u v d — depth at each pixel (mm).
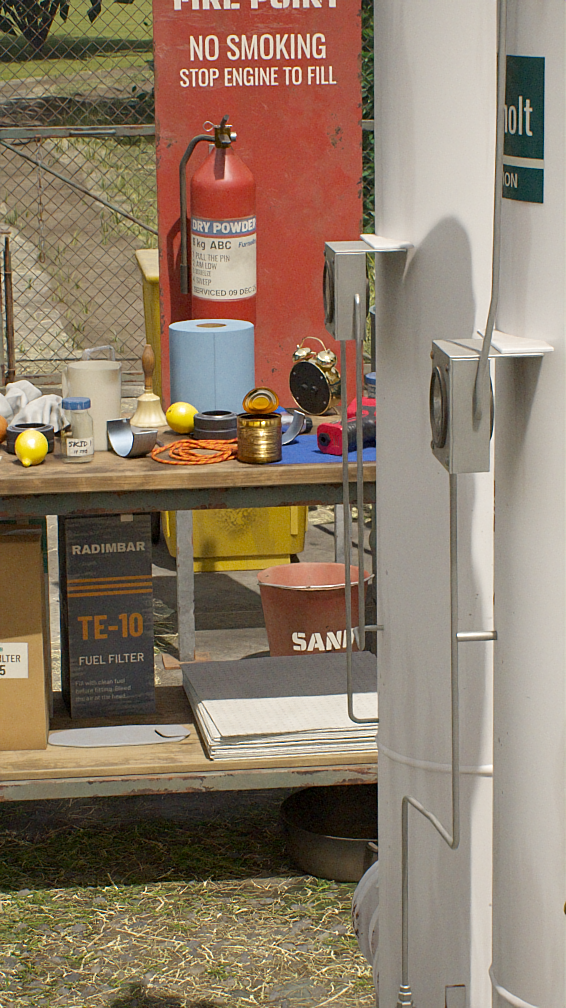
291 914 4898
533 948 2313
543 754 2266
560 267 2164
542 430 2206
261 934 4811
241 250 6162
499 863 2348
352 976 4614
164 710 5246
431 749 2997
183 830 5370
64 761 4934
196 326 5188
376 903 3511
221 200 6111
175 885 5063
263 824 5388
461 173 2839
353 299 2855
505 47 2084
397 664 3010
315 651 6291
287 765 4936
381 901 3119
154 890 5038
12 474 4736
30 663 4966
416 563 2960
